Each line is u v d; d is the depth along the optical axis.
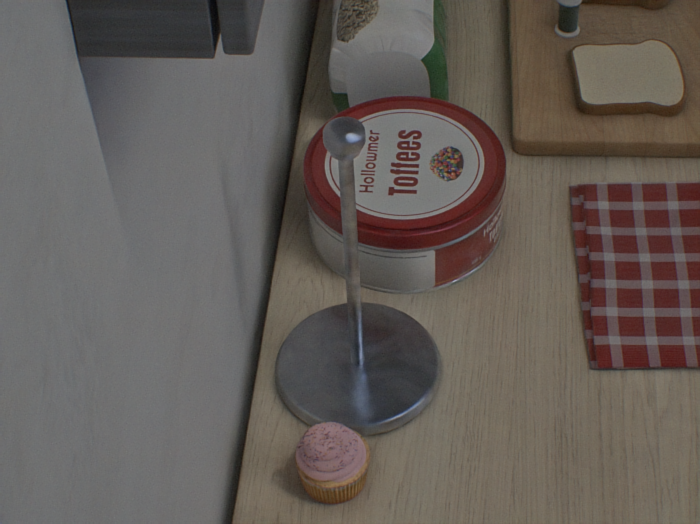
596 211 1.438
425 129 1.422
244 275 1.307
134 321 0.901
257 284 1.383
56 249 0.730
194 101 1.058
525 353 1.331
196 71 1.060
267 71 1.394
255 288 1.372
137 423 0.917
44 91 0.699
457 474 1.245
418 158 1.395
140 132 0.898
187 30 0.734
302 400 1.289
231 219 1.230
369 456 1.223
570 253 1.411
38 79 0.689
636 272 1.384
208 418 1.158
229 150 1.208
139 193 0.902
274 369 1.329
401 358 1.316
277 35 1.448
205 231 1.119
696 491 1.222
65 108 0.736
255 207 1.354
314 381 1.302
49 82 0.707
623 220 1.430
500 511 1.218
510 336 1.345
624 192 1.453
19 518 0.681
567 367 1.318
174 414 1.028
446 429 1.277
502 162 1.386
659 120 1.501
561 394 1.298
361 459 1.217
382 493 1.235
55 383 0.736
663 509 1.212
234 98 1.222
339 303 1.380
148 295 0.937
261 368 1.331
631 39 1.591
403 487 1.238
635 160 1.495
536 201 1.460
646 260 1.394
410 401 1.284
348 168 1.140
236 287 1.267
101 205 0.814
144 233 0.919
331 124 1.118
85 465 0.797
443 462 1.254
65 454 0.757
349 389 1.294
